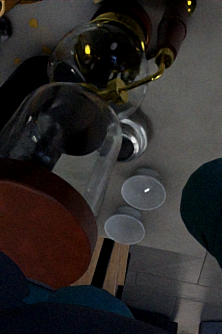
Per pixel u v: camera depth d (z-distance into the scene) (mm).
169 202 632
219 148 556
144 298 2322
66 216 218
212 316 2291
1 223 232
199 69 496
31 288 90
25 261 249
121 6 451
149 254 2094
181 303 2281
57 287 258
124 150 565
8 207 223
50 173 223
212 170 113
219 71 493
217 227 101
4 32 520
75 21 493
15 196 217
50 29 506
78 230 222
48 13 494
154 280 2210
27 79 472
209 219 104
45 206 216
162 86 520
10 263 91
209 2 449
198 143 558
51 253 239
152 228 673
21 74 485
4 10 394
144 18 455
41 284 94
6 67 551
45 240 233
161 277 2183
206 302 2228
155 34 482
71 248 233
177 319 2377
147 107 542
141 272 2195
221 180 107
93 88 347
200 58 488
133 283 2262
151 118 551
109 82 335
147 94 531
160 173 602
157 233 678
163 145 572
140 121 539
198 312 2297
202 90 512
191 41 478
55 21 498
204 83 506
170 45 346
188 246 680
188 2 442
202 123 539
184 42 481
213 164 115
